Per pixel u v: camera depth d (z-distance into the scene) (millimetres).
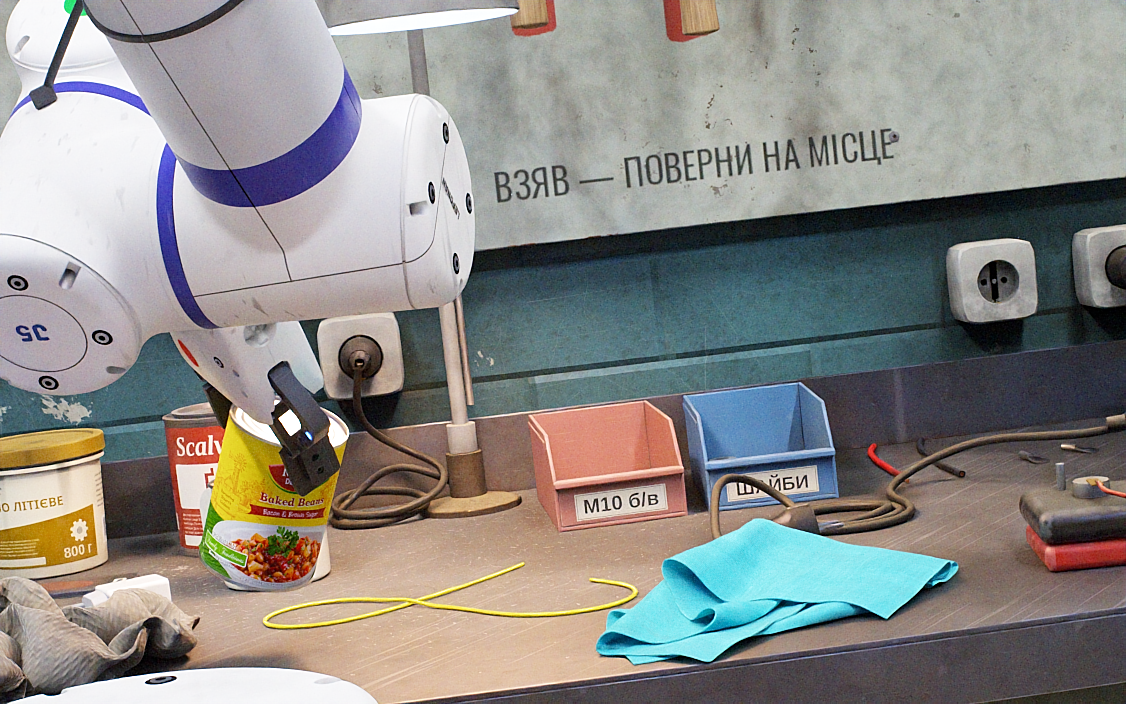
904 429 1894
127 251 951
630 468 1817
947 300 1893
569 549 1573
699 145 1831
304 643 1355
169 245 946
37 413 1846
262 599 1512
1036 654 1203
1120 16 1847
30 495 1677
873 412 1891
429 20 1558
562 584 1450
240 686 665
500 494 1805
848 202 1846
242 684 667
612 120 1824
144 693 669
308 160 898
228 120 865
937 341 1896
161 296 961
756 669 1192
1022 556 1370
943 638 1199
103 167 962
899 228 1886
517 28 1750
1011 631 1201
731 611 1245
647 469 1650
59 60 1001
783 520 1432
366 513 1758
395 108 940
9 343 974
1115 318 1906
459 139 988
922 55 1838
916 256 1889
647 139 1827
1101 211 1899
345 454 1859
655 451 1777
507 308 1867
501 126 1817
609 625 1293
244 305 960
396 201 919
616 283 1872
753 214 1841
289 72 863
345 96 907
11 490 1676
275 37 848
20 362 983
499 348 1870
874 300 1890
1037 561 1350
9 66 1781
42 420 1847
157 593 1499
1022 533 1442
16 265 936
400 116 934
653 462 1798
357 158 921
